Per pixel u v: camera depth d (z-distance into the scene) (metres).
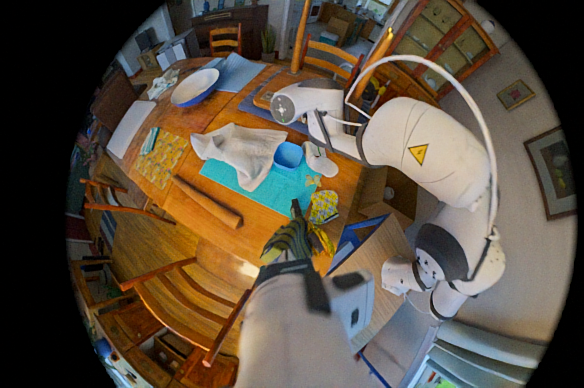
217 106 0.452
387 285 0.621
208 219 0.404
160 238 0.840
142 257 0.719
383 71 1.041
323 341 0.063
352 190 0.558
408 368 0.592
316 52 1.728
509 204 0.366
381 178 1.097
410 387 0.469
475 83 0.532
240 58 0.466
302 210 0.495
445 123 0.099
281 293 0.095
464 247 0.127
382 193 1.038
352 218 1.380
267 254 0.278
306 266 0.172
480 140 0.613
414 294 0.935
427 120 0.111
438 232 0.154
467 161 0.091
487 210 0.115
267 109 0.472
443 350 0.433
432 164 0.123
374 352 0.961
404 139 0.139
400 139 0.143
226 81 0.471
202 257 0.619
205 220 0.400
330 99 0.252
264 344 0.057
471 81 0.578
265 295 0.095
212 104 0.446
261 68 0.536
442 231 0.149
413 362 0.586
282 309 0.079
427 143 0.118
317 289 0.098
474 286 0.146
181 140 0.388
